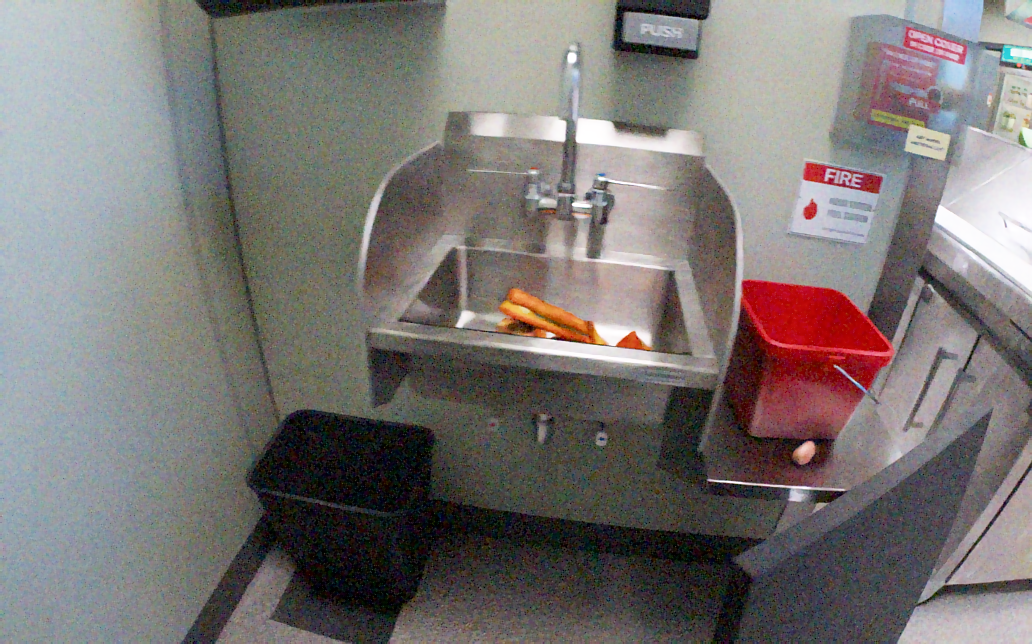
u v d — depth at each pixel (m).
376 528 1.010
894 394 1.348
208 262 0.966
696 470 0.790
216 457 1.045
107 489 0.729
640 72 0.789
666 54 0.727
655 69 0.782
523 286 0.895
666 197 0.832
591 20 0.760
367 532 1.024
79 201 0.629
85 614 0.651
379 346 0.644
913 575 0.798
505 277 0.892
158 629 0.834
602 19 0.757
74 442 0.658
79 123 0.598
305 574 1.181
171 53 0.749
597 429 1.065
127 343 0.769
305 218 1.006
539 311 0.742
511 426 1.181
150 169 0.767
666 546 1.310
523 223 0.893
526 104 0.843
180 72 0.785
